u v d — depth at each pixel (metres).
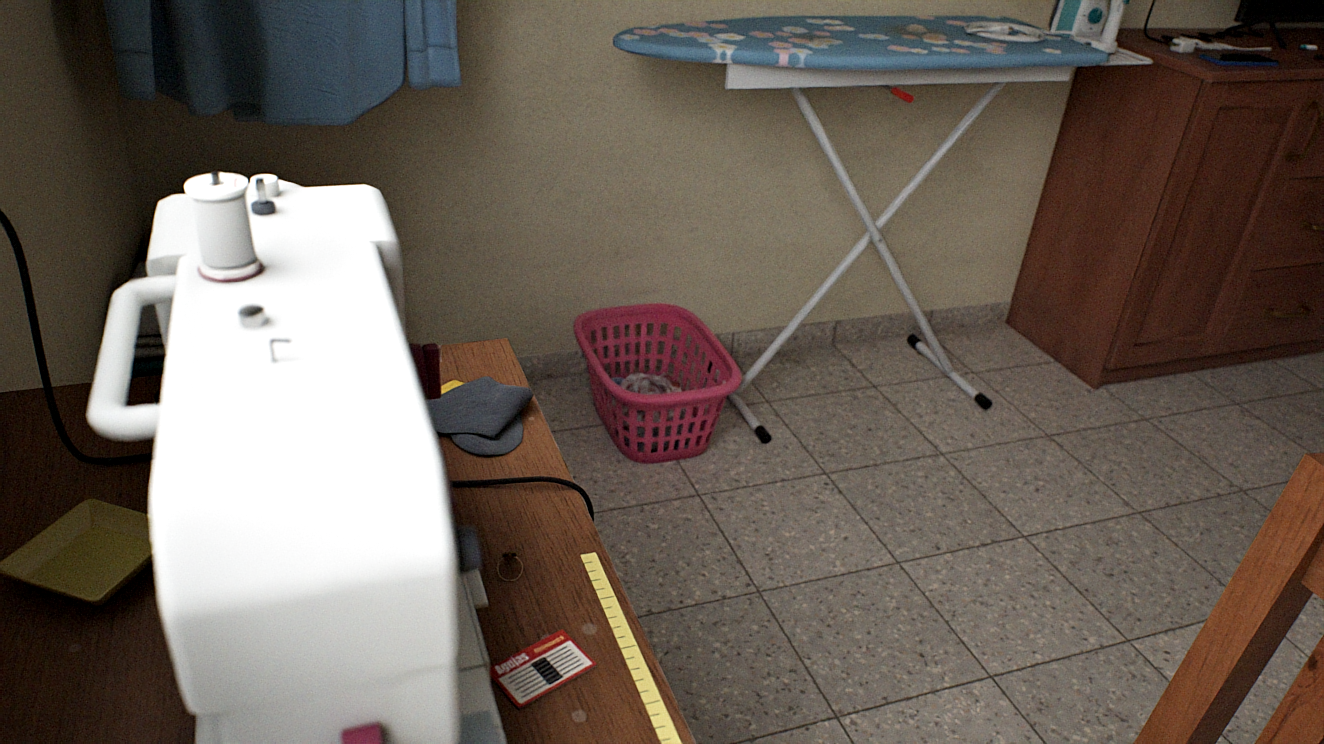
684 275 2.428
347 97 1.530
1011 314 2.852
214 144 1.910
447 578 0.388
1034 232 2.723
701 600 1.819
